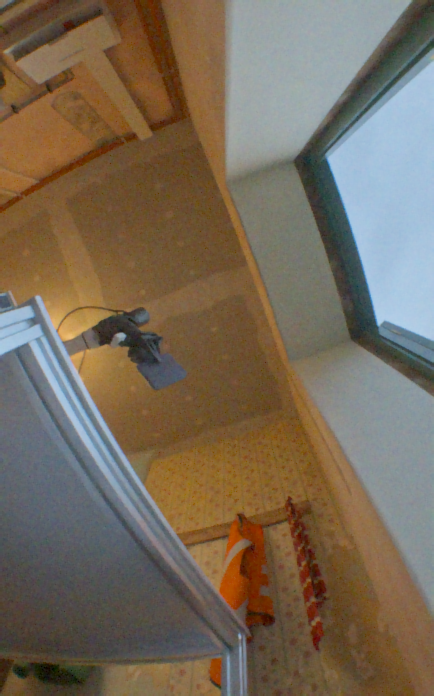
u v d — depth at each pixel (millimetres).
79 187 2149
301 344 1839
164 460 2691
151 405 2614
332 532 1404
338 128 1050
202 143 1942
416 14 427
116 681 950
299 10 394
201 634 660
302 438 2275
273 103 782
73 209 2195
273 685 812
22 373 413
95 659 656
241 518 1642
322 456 1679
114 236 2251
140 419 2653
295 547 1310
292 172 1579
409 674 663
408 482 729
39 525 561
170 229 2234
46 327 446
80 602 637
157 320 2419
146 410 2628
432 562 502
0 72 874
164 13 921
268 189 1609
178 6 641
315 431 1636
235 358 2488
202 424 2650
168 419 2645
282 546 1441
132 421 2660
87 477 459
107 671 1001
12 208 2186
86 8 726
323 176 1498
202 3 443
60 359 459
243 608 1008
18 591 645
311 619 941
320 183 1521
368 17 434
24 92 1070
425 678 491
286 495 1786
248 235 1681
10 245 2269
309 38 488
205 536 1666
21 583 632
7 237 2250
